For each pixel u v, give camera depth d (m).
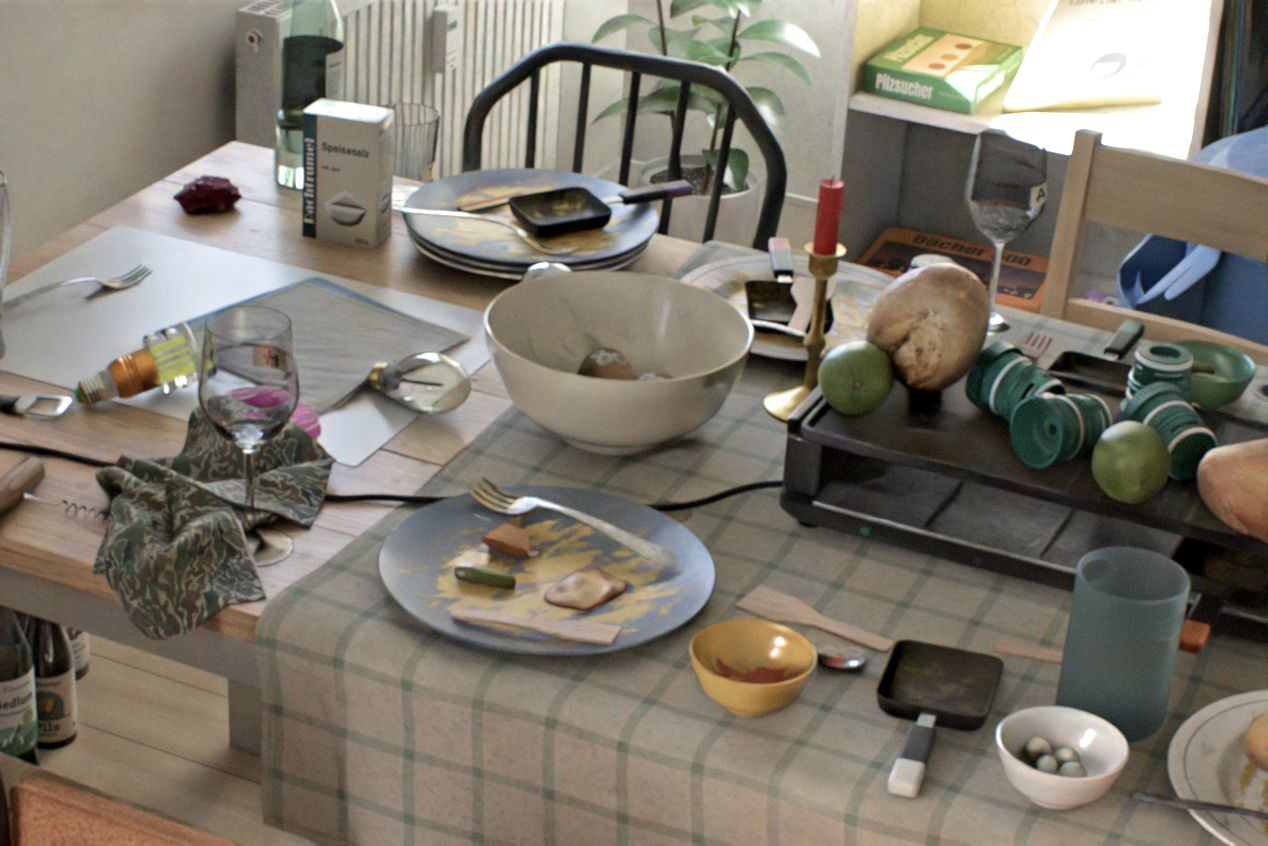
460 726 1.883
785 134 4.622
